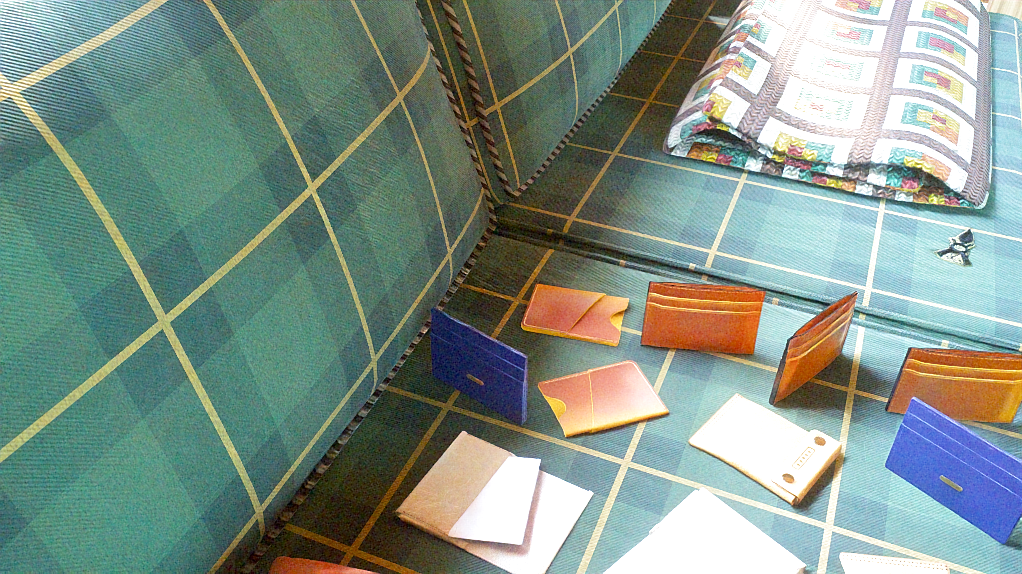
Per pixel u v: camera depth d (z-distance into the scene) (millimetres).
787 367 769
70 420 478
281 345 615
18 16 484
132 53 528
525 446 749
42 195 463
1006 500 662
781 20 1323
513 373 740
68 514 479
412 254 775
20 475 456
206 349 555
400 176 756
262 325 597
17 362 452
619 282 928
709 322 821
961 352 744
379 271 723
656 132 1184
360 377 710
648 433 763
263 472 606
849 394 804
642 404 783
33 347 458
